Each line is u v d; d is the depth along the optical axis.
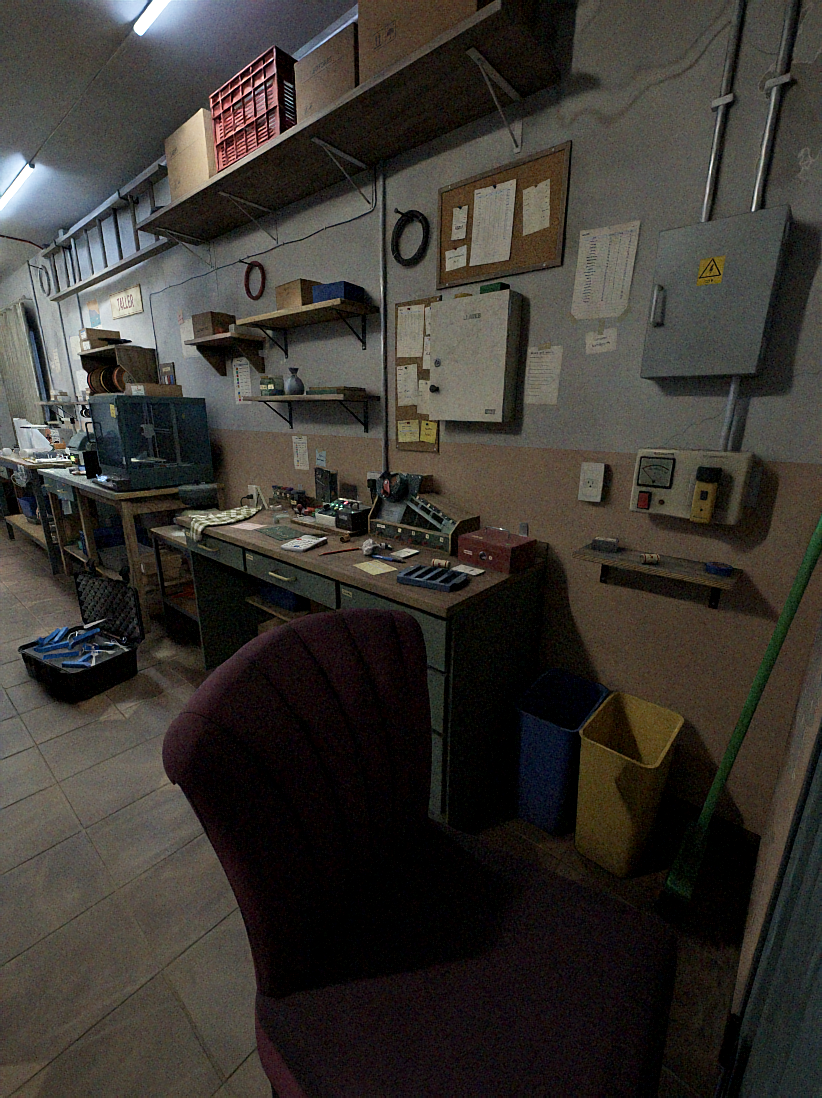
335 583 1.469
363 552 1.614
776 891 0.687
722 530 1.241
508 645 1.467
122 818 1.486
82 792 1.585
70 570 3.624
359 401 1.950
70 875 1.304
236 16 1.687
